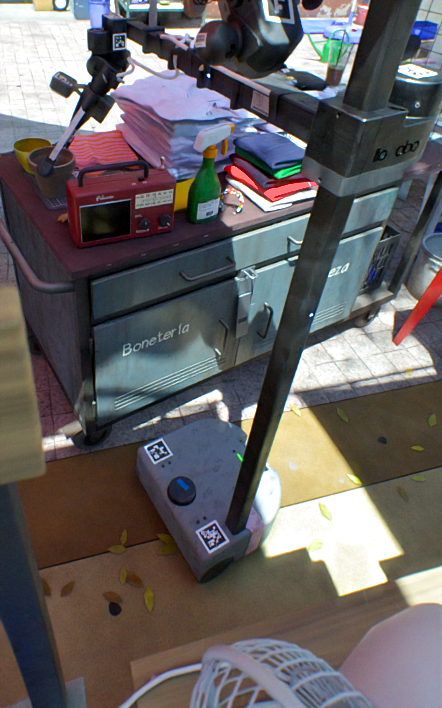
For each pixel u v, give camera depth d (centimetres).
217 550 120.4
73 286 108.3
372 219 150.9
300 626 53.1
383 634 32.5
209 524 125.0
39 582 32.7
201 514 126.8
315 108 68.6
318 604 54.7
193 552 123.1
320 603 54.8
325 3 651.6
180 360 142.5
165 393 148.5
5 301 14.6
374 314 202.3
